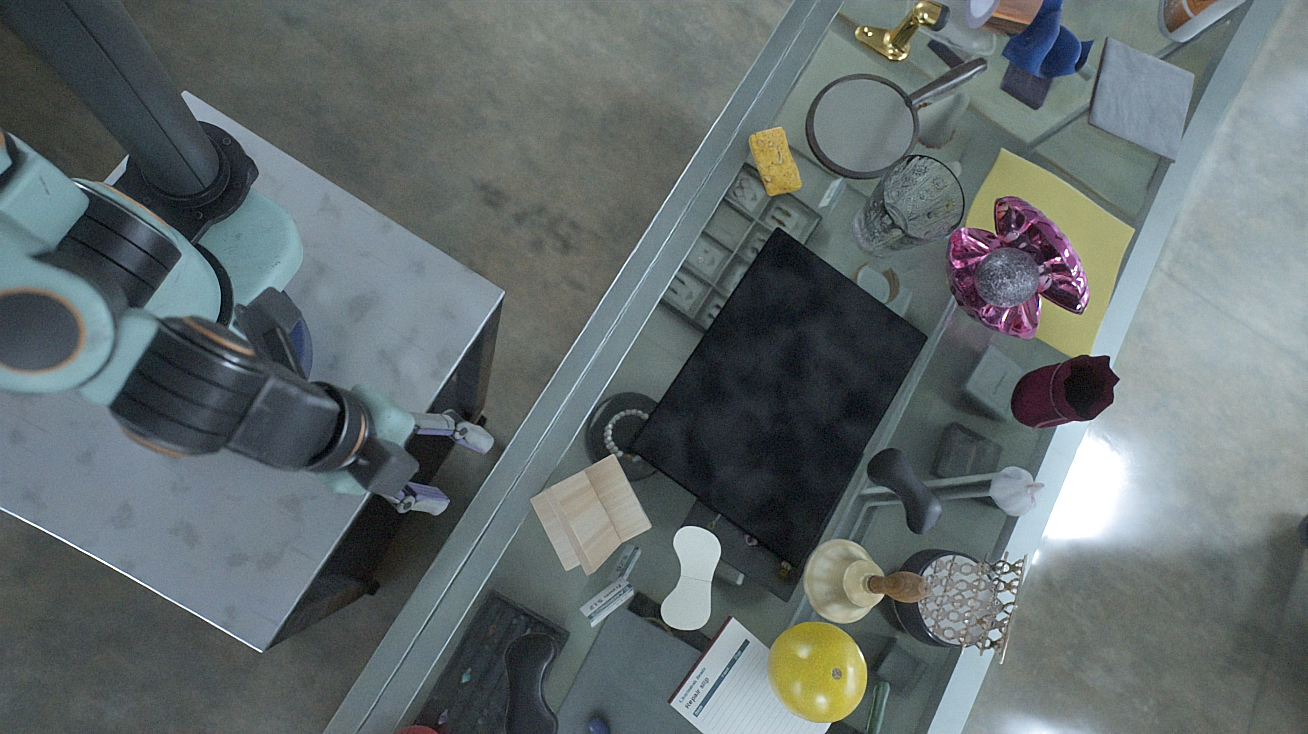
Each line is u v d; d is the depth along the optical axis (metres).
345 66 1.809
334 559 1.405
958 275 0.888
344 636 1.586
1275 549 2.080
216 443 0.338
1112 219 0.986
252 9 1.789
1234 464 2.107
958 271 0.886
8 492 0.737
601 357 0.828
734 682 0.774
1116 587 1.966
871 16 2.140
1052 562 1.943
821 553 0.816
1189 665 1.966
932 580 0.807
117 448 0.762
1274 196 2.306
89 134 1.666
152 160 0.564
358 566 1.411
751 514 0.810
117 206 0.493
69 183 0.462
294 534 0.780
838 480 0.837
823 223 1.417
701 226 0.880
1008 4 0.929
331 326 0.825
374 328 0.833
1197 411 2.116
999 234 0.899
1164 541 2.019
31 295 0.287
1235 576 2.041
